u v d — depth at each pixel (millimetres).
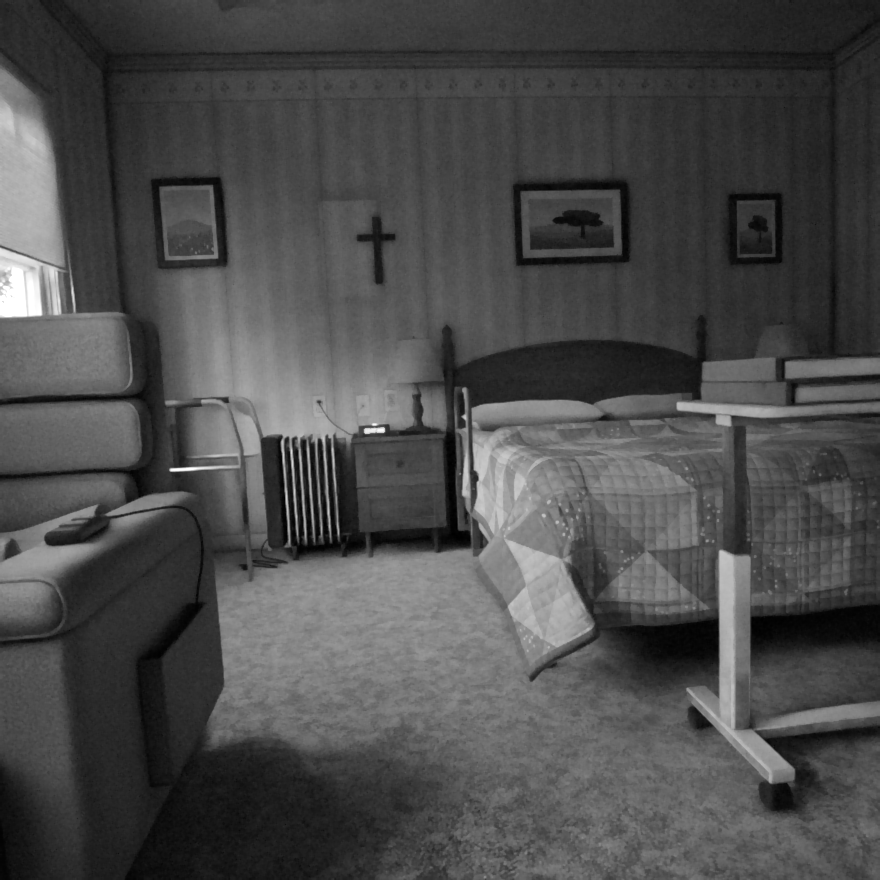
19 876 906
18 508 1481
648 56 3511
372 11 2991
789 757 1437
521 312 3600
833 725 1414
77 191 2936
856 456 1728
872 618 2189
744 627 1373
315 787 1418
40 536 1370
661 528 1666
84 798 909
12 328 1442
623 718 1642
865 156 3447
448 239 3527
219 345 3467
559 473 1662
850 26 3293
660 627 2214
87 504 1494
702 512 1672
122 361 1471
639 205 3607
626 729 1590
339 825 1290
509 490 1947
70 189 2867
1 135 2262
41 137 2545
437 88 3449
